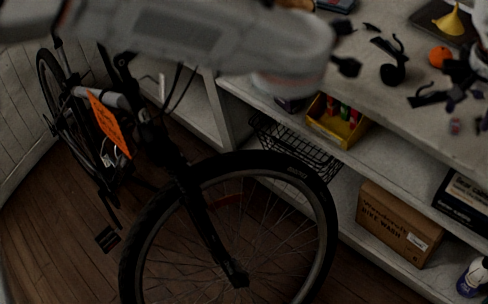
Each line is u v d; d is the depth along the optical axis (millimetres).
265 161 1063
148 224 923
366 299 1483
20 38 228
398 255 1466
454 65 644
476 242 1014
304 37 397
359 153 1157
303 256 1573
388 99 883
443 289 1396
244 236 1613
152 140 849
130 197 1701
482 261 1205
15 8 188
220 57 370
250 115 1656
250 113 1648
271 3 381
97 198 1697
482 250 1012
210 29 337
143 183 1619
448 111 753
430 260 1455
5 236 1565
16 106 1507
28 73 1483
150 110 1972
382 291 1499
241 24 348
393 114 861
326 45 409
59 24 247
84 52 1763
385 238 1454
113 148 1848
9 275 1453
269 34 371
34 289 1434
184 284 1502
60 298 1429
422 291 1455
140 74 1981
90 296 1449
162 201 926
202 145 1847
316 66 415
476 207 995
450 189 1022
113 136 1009
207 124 1782
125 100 822
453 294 1385
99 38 288
